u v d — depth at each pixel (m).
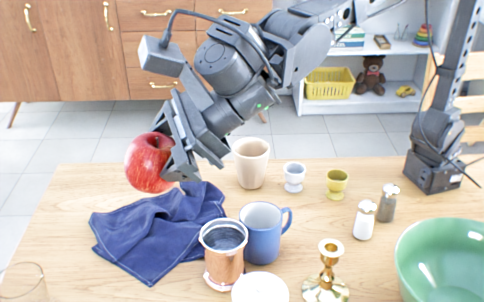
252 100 0.560
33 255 0.919
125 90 2.615
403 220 0.984
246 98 0.558
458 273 0.839
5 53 2.485
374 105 2.855
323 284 0.812
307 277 0.856
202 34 2.441
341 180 1.052
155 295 0.833
